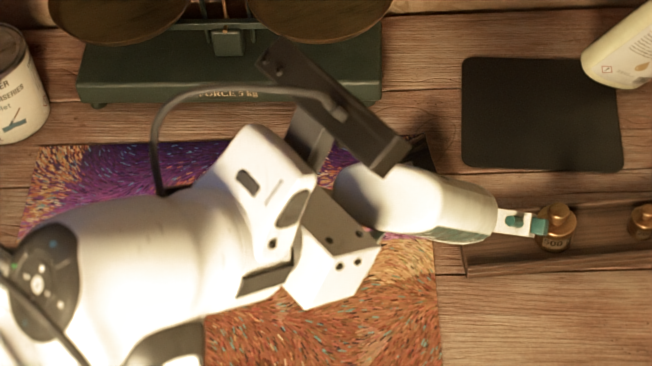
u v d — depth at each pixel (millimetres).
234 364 1045
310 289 703
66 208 1191
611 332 1051
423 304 1081
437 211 743
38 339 572
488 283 1097
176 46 1294
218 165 671
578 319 1062
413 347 1048
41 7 1390
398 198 757
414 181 752
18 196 1209
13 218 1188
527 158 1205
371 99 1259
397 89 1296
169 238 598
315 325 1071
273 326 1073
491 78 1294
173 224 607
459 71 1310
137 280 576
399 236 1141
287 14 1198
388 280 1103
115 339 585
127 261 573
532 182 1185
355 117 637
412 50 1339
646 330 1050
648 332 1048
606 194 1168
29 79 1226
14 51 1208
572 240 1114
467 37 1350
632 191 1169
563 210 1076
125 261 572
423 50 1338
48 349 574
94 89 1262
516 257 1103
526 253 1106
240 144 663
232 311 1087
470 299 1085
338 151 1228
